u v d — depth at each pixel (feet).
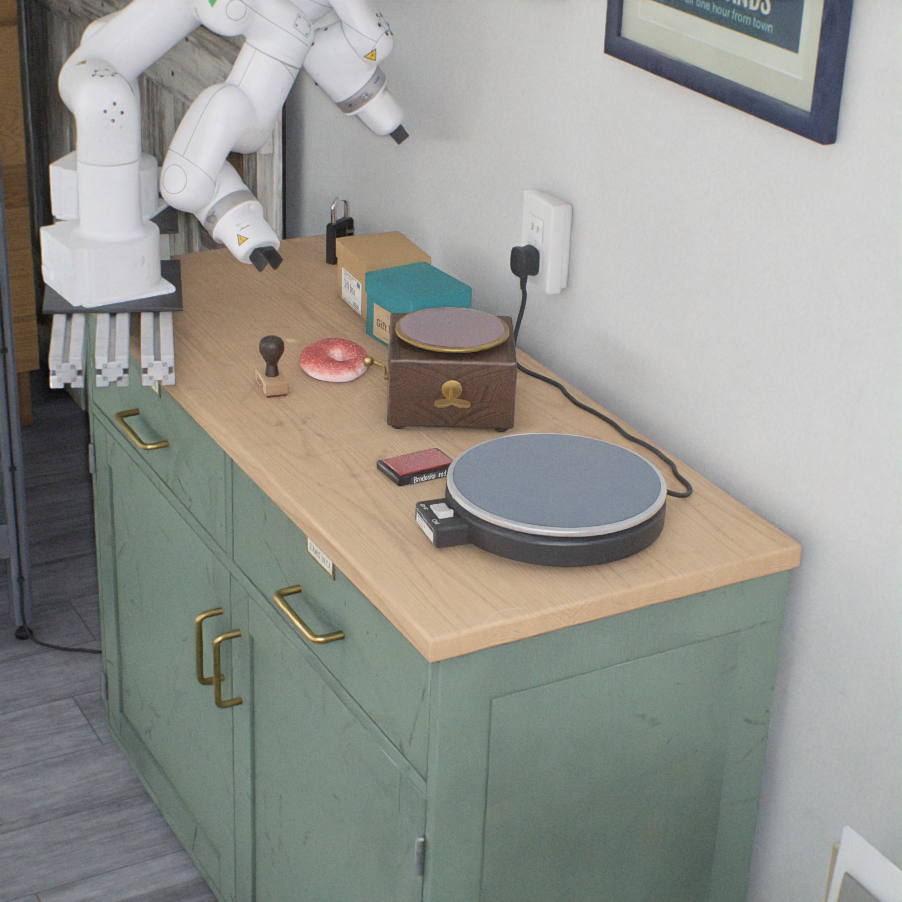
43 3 12.519
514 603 6.020
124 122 7.640
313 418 7.246
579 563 6.183
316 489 6.700
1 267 9.961
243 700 7.686
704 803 6.814
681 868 6.901
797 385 6.430
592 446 6.710
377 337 7.971
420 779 6.226
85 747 10.032
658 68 6.702
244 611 7.475
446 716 6.027
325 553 6.432
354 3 7.983
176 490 7.962
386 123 8.245
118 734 9.518
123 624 9.137
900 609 6.161
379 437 7.112
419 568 6.206
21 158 12.774
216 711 8.092
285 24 7.748
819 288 6.229
